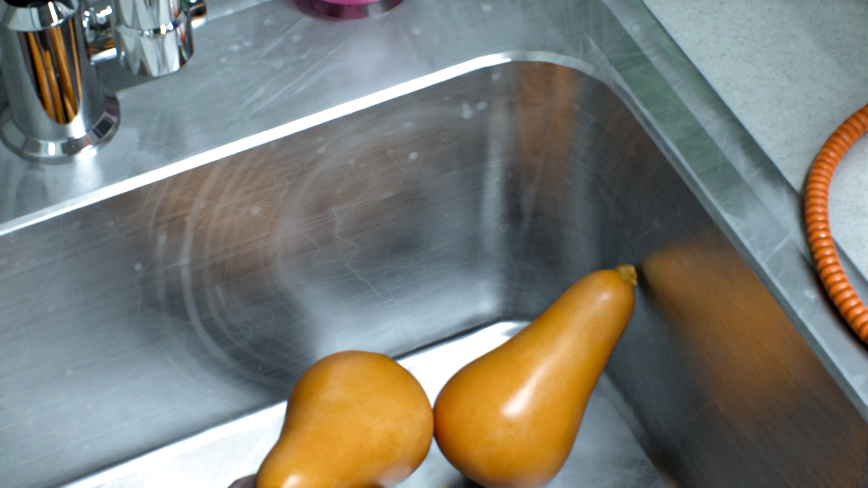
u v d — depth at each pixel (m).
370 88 0.980
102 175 0.949
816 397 0.886
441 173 1.025
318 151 0.982
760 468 0.954
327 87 0.981
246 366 1.052
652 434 1.054
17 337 0.974
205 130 0.965
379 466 0.974
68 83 0.929
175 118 0.971
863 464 0.863
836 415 0.874
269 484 0.932
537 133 1.024
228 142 0.960
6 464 1.023
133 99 0.980
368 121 0.983
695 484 1.025
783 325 0.895
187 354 1.029
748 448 0.960
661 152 0.954
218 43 1.003
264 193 0.984
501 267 1.083
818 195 0.914
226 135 0.963
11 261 0.944
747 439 0.958
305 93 0.979
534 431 0.995
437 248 1.057
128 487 1.048
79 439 1.034
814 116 0.964
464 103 1.002
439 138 1.010
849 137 0.942
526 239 1.070
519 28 1.004
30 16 0.901
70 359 0.998
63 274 0.962
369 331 1.074
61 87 0.929
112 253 0.967
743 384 0.946
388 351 1.090
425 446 0.998
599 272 1.010
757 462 0.955
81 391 1.014
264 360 1.055
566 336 1.001
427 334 1.095
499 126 1.020
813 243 0.898
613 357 1.072
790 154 0.949
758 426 0.944
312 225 1.010
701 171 0.941
